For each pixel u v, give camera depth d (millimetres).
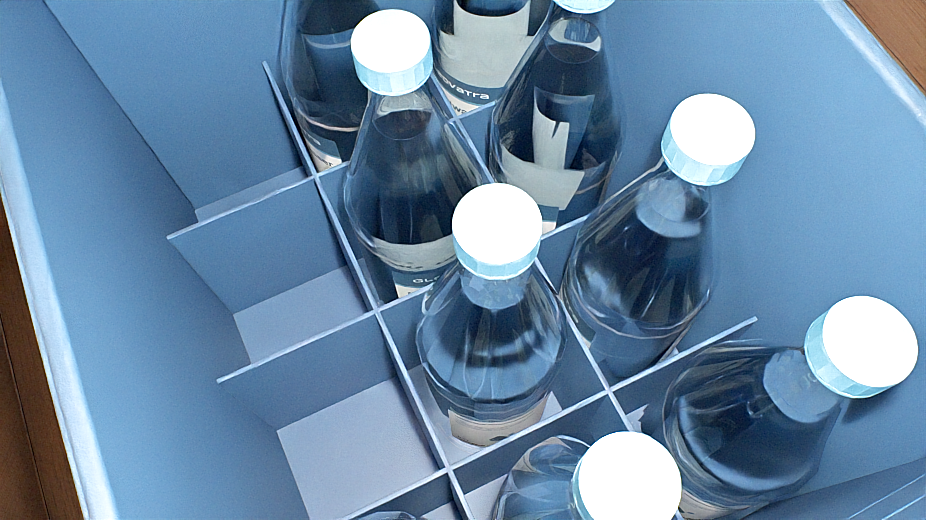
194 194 590
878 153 284
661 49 401
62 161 306
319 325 568
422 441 533
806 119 315
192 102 503
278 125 564
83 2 401
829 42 284
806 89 307
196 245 469
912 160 269
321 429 537
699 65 374
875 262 311
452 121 479
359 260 588
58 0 393
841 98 290
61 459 548
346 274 584
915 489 261
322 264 567
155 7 425
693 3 356
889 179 284
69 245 271
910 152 269
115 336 278
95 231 311
